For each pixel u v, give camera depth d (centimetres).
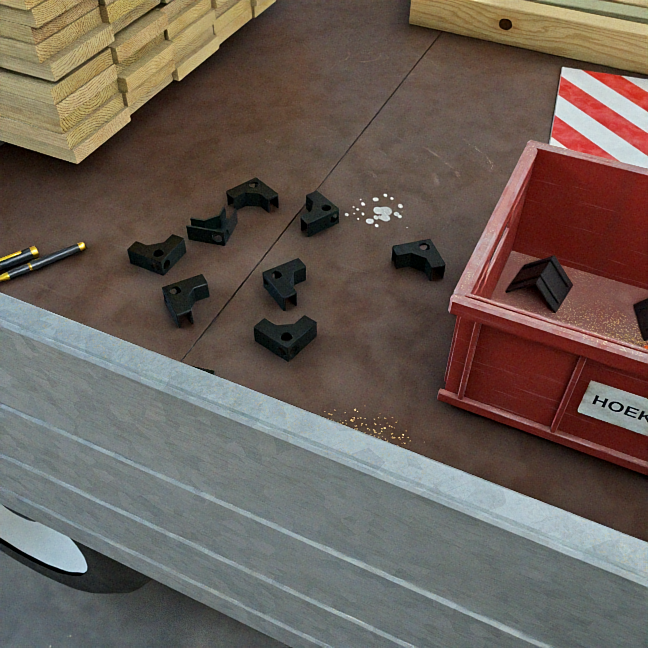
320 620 59.3
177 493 53.4
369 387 81.3
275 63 132.8
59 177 108.1
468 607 46.1
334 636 60.5
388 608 51.7
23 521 127.2
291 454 42.0
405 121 119.5
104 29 94.7
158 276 93.5
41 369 48.9
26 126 97.3
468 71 131.3
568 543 36.9
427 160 111.9
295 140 115.4
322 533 48.0
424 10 141.1
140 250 93.4
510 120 120.0
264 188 102.7
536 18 132.7
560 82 128.1
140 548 67.0
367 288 92.3
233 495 50.0
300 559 52.6
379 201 104.7
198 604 130.6
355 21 145.0
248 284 92.6
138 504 59.4
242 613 66.0
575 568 37.2
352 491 41.8
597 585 37.3
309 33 141.2
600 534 37.2
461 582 44.2
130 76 102.0
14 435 61.0
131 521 62.0
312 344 85.7
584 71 130.9
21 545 126.9
